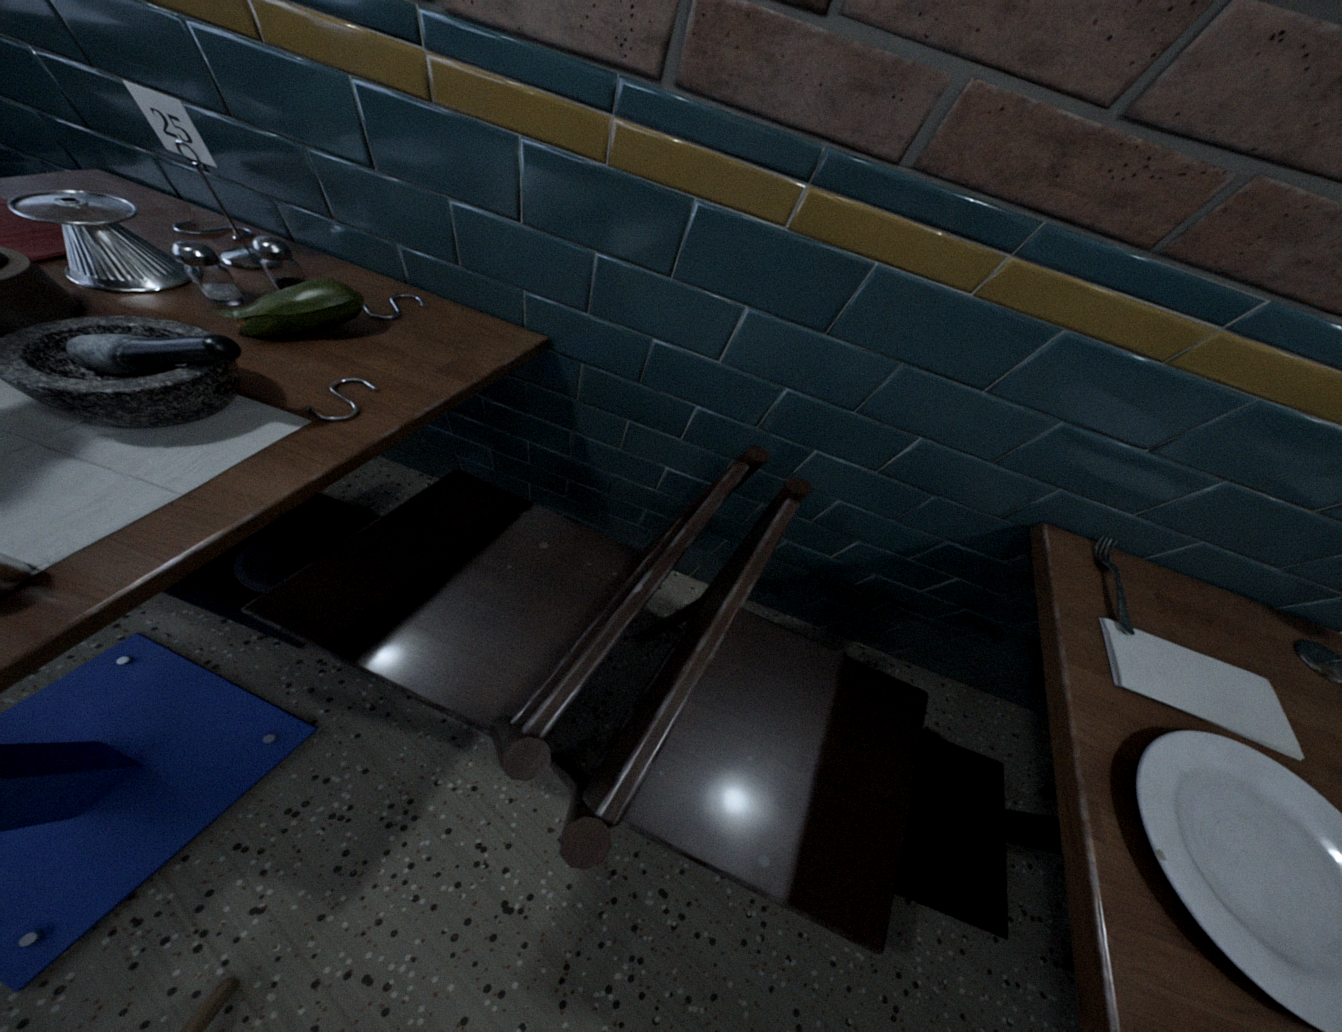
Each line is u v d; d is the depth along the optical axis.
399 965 0.710
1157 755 0.428
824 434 0.667
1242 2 0.271
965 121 0.352
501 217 0.556
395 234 0.629
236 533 0.402
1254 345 0.406
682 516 0.596
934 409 0.570
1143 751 0.448
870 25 0.330
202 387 0.414
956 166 0.375
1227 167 0.328
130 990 0.642
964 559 0.797
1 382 0.437
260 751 0.830
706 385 0.666
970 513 0.700
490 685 0.605
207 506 0.403
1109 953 0.334
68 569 0.348
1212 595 0.629
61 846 0.706
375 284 0.674
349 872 0.764
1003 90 0.333
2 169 0.807
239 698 0.874
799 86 0.367
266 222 0.694
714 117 0.402
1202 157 0.328
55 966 0.641
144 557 0.365
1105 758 0.434
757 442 0.729
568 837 0.230
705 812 0.565
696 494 0.916
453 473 0.814
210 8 0.468
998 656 1.050
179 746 0.810
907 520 0.763
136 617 0.933
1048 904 0.956
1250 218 0.343
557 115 0.442
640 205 0.486
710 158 0.429
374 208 0.605
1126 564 0.632
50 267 0.551
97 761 0.725
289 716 0.873
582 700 1.015
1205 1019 0.321
